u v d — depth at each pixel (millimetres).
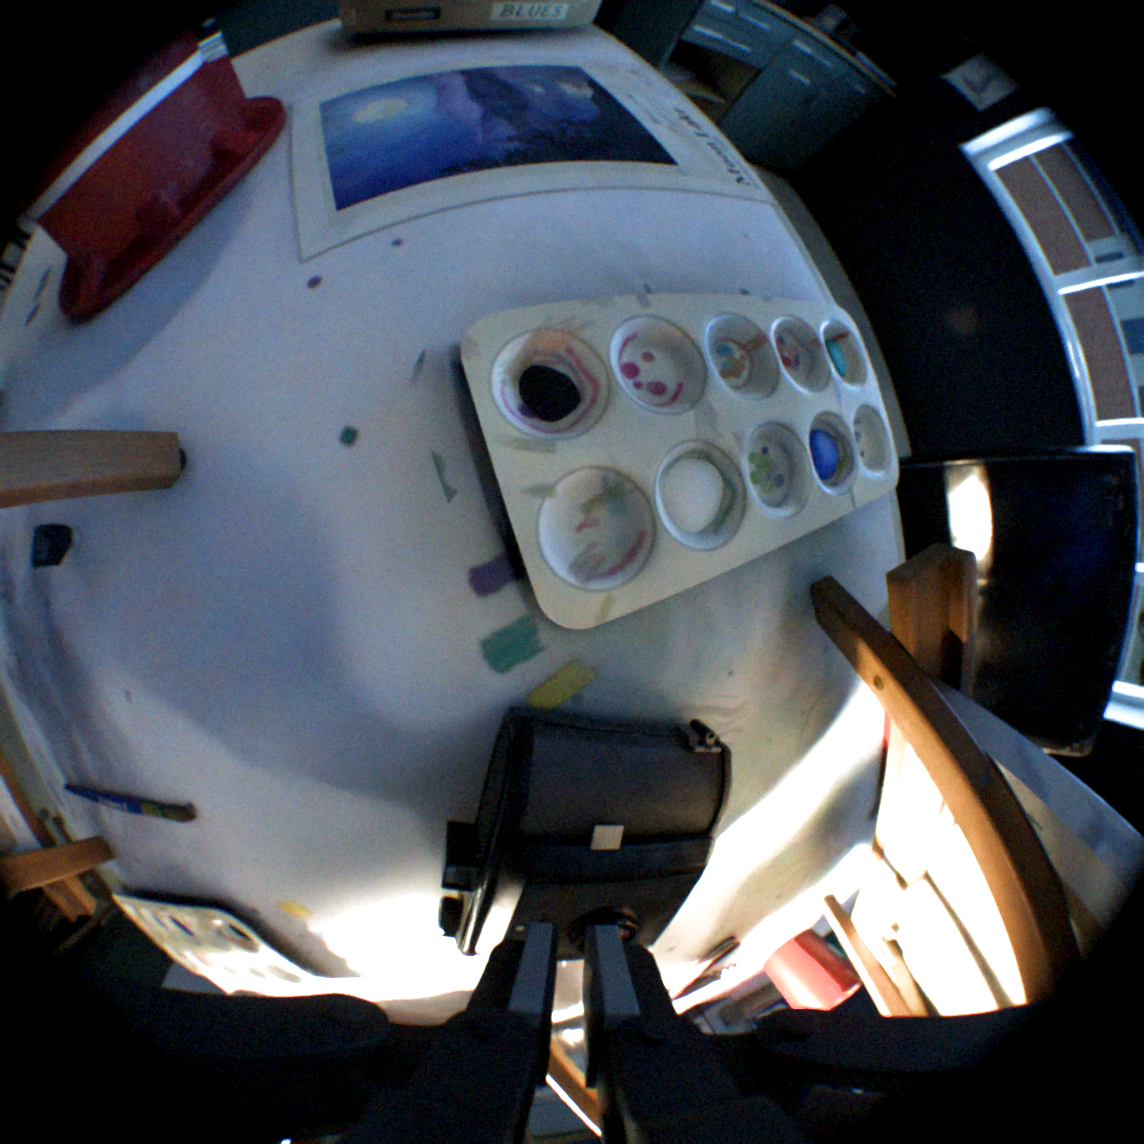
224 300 93
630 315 123
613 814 102
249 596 109
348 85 79
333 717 119
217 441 101
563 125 120
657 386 138
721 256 147
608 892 89
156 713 95
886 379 1199
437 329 120
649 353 136
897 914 108
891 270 911
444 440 124
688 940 178
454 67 96
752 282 152
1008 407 690
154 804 87
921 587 102
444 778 131
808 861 200
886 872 124
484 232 120
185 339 90
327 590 117
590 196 129
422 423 122
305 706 116
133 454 68
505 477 117
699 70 532
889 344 1128
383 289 113
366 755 123
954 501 285
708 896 174
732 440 135
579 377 129
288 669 114
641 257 137
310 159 90
